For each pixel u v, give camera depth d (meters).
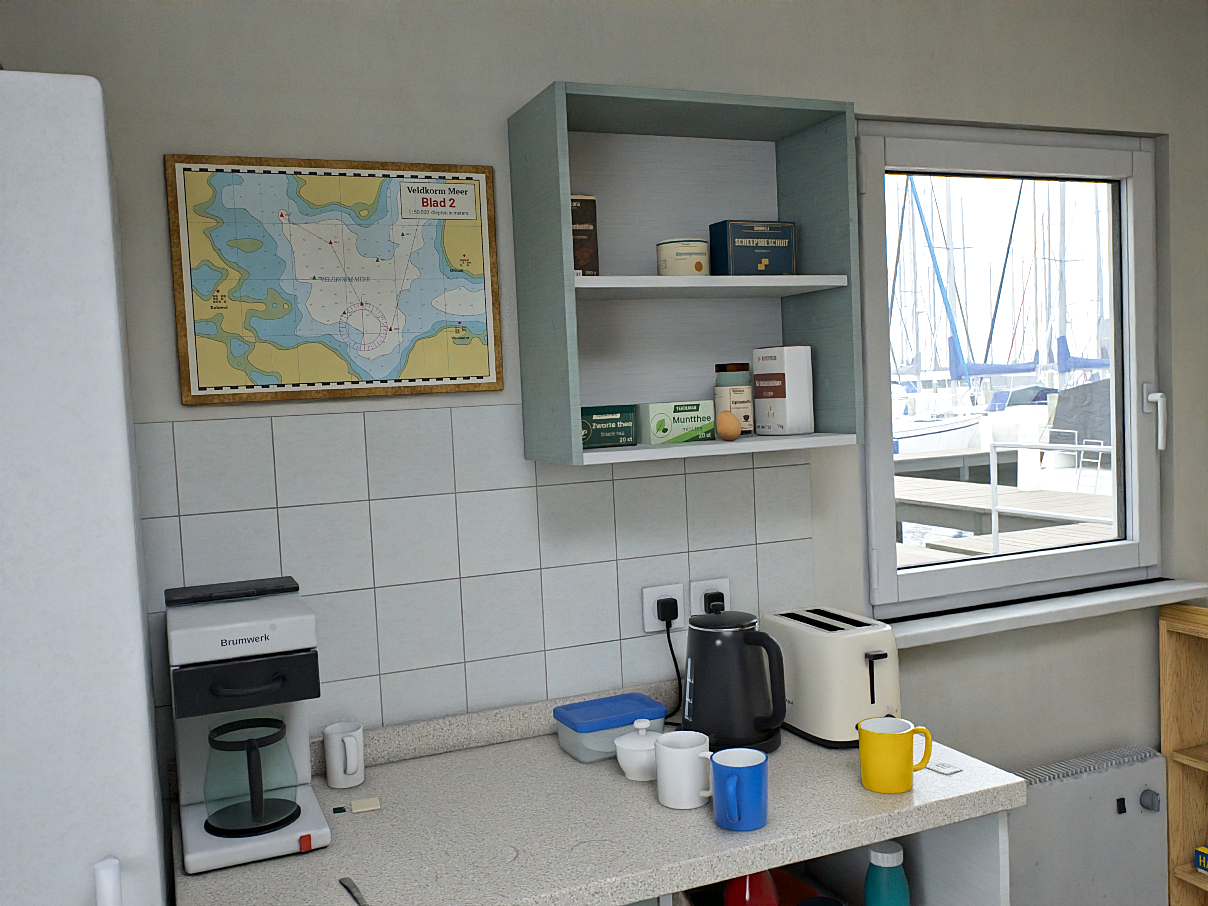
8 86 1.013
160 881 1.102
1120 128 2.468
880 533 2.267
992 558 2.423
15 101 1.016
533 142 1.787
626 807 1.605
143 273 1.687
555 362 1.761
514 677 1.948
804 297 2.049
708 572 2.095
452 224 1.858
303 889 1.385
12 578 1.030
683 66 2.035
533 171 1.797
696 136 2.029
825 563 2.201
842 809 1.560
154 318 1.695
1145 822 2.449
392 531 1.852
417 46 1.839
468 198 1.867
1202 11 2.555
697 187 2.045
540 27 1.923
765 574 2.145
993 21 2.315
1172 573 2.599
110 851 1.073
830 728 1.807
